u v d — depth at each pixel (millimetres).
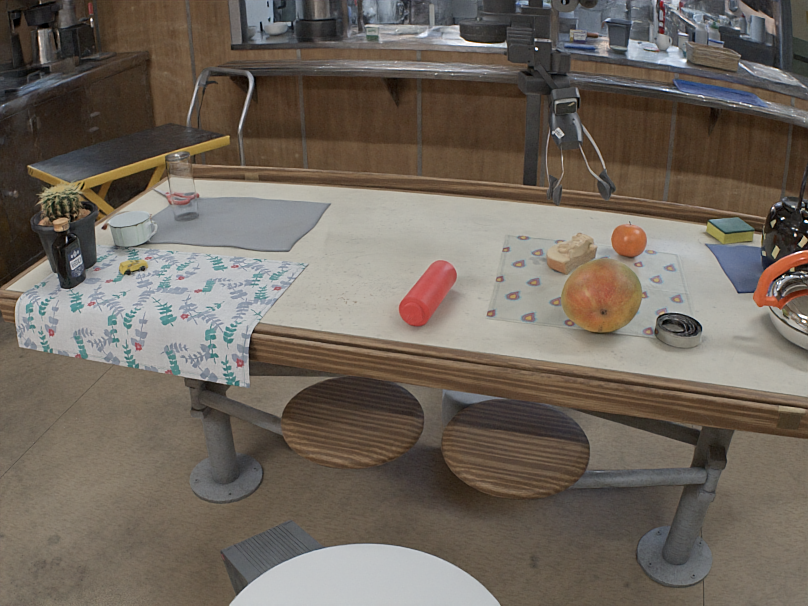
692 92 2656
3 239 2840
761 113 2495
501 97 3172
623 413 1069
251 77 2858
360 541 1800
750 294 1271
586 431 2125
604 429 2127
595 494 1887
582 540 1746
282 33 3664
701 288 1298
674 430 1560
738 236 1476
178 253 1531
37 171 2650
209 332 1253
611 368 1081
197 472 2038
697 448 1477
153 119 3821
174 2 3424
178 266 1473
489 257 1445
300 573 838
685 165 3023
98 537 1833
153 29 3539
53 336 1371
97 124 3326
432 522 1844
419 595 797
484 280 1357
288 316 1269
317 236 1575
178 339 1272
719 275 1345
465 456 1381
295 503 1932
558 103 1255
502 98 3173
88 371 2551
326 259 1468
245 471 2035
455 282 1354
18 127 2803
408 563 845
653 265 1387
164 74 3658
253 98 3525
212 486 1984
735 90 2743
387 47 3216
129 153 2716
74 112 3142
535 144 1836
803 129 2697
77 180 2463
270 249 1521
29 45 3256
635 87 2654
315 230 1605
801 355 1076
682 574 1591
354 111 3443
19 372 2564
